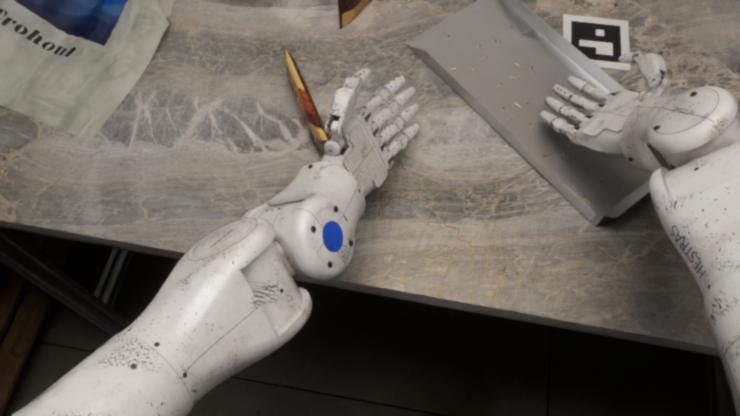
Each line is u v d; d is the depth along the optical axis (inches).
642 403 53.87
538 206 29.52
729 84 32.77
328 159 24.42
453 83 32.40
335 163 24.25
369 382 55.06
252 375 55.50
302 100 30.21
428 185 30.15
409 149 31.15
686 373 55.01
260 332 18.76
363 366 55.73
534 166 30.36
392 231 29.01
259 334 18.73
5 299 53.61
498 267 28.09
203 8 35.93
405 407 54.06
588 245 28.53
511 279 27.80
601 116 27.32
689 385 54.52
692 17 35.03
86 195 30.17
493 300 27.35
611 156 30.72
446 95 32.71
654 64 26.06
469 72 33.35
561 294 27.44
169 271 60.35
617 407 53.74
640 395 54.18
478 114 32.10
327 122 23.93
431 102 32.50
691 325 26.69
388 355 56.16
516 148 30.82
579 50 34.00
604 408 53.72
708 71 33.20
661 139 21.39
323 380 55.20
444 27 34.90
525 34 34.56
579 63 33.29
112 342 16.70
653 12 35.26
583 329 27.46
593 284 27.64
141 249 29.49
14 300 53.56
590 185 29.96
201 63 33.99
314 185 22.48
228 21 35.42
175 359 16.64
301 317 20.01
